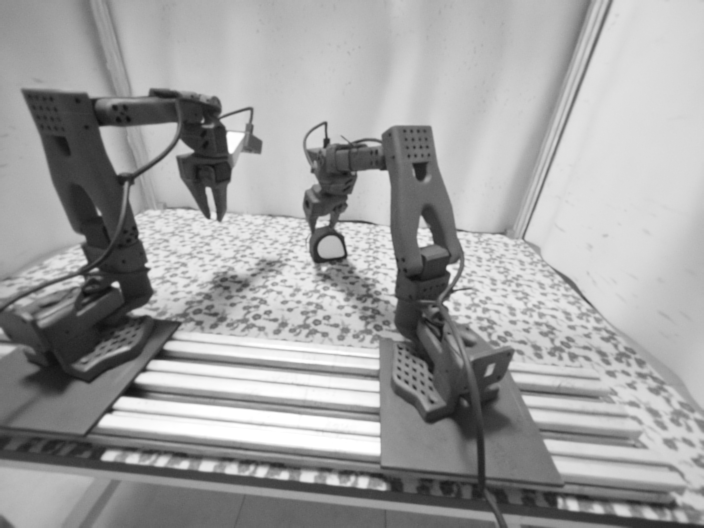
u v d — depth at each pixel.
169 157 0.768
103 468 0.277
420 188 0.289
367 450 0.260
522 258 0.673
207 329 0.421
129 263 0.330
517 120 0.669
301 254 0.630
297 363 0.344
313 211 0.482
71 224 0.318
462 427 0.277
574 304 0.526
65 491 0.845
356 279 0.557
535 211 0.733
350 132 0.704
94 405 0.275
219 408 0.286
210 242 0.655
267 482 0.269
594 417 0.300
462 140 0.702
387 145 0.290
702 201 0.372
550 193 0.693
